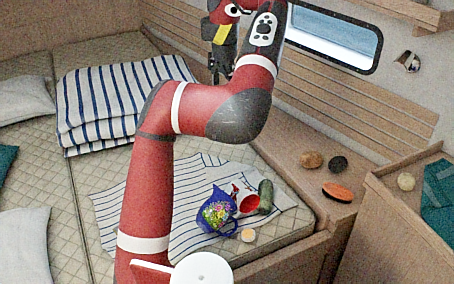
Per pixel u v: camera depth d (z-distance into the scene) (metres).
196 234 1.147
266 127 1.615
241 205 1.203
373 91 1.281
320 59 1.416
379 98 1.274
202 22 0.948
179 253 1.092
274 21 0.763
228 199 1.115
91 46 2.294
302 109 1.607
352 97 1.365
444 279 0.861
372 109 1.318
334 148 1.495
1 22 2.064
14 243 0.982
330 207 1.248
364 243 1.163
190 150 1.479
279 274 1.208
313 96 1.531
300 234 1.198
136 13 2.445
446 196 0.993
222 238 1.133
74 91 1.476
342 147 1.500
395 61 1.058
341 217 1.171
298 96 1.591
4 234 0.994
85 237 1.163
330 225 1.214
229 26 0.929
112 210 1.228
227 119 0.623
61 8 2.195
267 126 1.621
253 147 1.515
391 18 1.116
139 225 0.670
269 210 1.173
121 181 1.344
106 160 1.439
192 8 1.940
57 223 1.194
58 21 2.245
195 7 1.927
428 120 1.159
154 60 1.699
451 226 0.916
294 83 1.576
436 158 1.136
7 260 0.932
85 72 1.597
